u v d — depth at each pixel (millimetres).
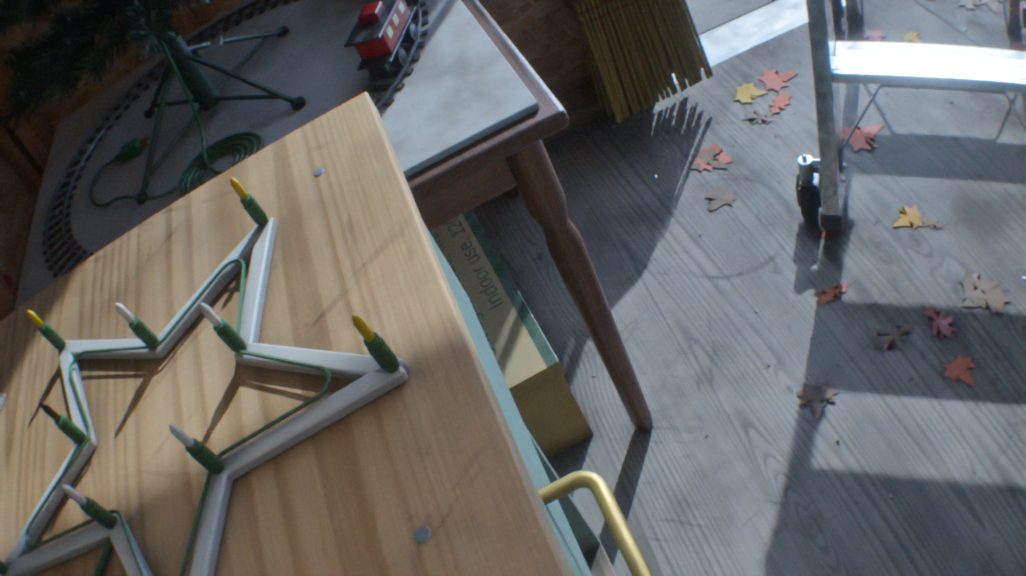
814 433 1178
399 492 370
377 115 587
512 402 615
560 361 1423
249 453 405
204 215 575
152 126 1120
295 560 365
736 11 1895
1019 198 1288
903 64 1169
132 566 383
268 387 441
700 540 1139
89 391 498
